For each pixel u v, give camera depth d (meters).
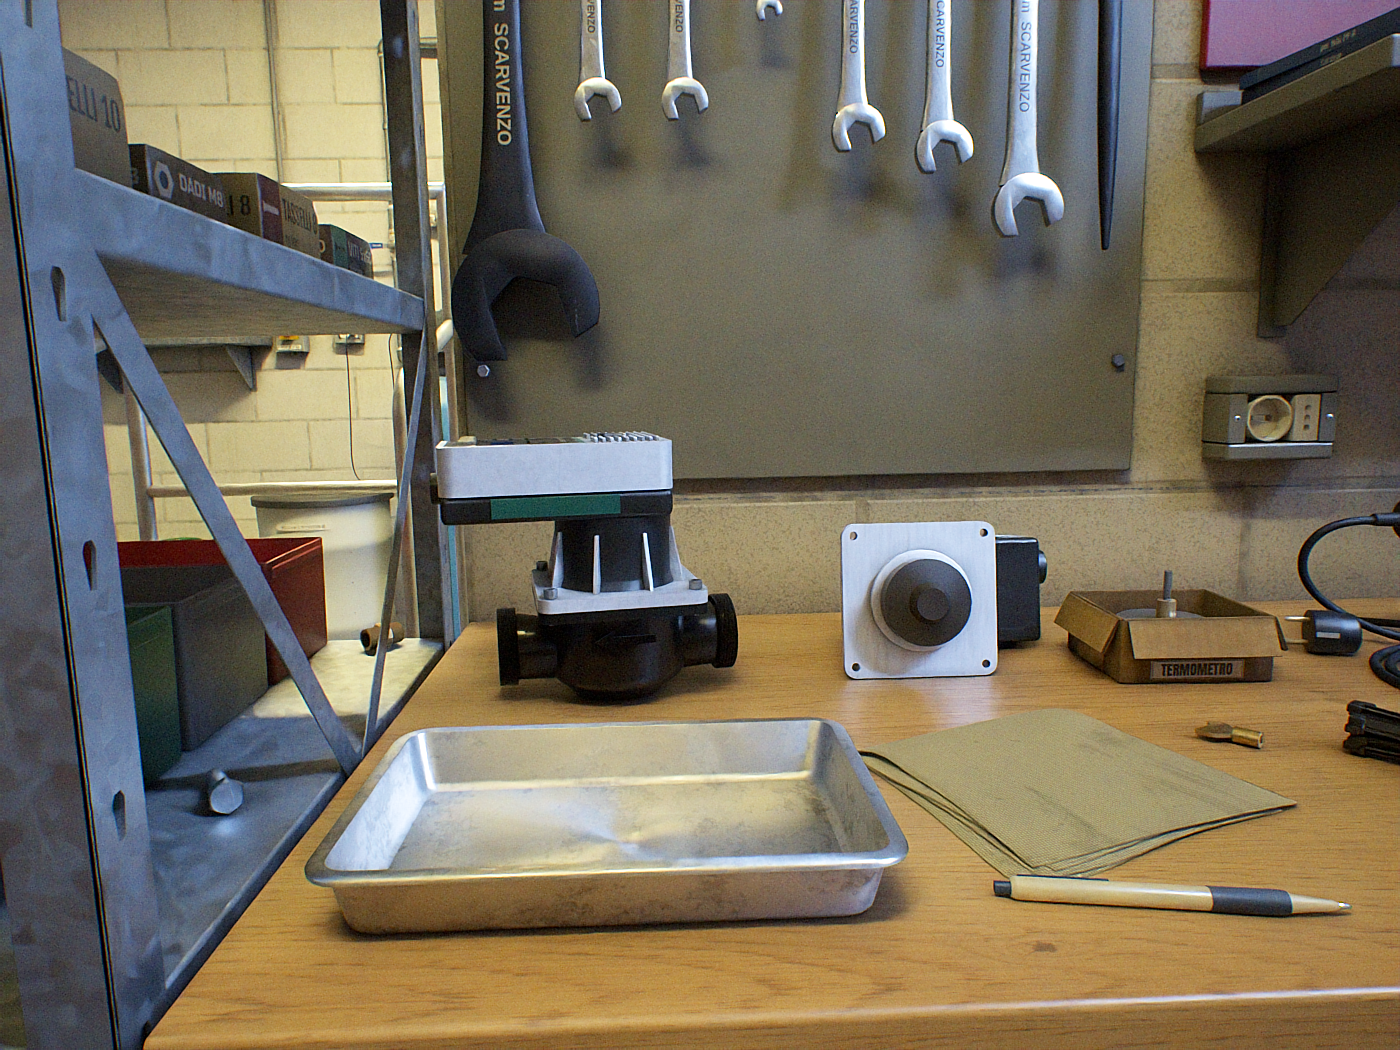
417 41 0.853
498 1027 0.338
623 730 0.537
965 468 0.908
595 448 0.637
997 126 0.862
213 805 0.547
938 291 0.882
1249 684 0.694
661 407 0.889
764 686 0.710
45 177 0.323
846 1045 0.343
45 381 0.320
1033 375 0.897
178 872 0.488
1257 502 0.937
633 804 0.507
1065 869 0.434
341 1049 0.336
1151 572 0.944
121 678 0.361
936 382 0.895
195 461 0.424
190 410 3.635
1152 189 0.887
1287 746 0.577
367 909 0.387
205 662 0.671
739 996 0.351
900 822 0.487
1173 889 0.402
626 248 0.866
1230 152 0.885
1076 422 0.906
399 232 0.885
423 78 3.485
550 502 0.636
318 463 3.683
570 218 0.860
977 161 0.866
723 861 0.383
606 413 0.888
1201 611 0.788
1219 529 0.939
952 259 0.878
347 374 3.636
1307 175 0.852
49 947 0.347
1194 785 0.511
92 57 3.433
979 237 0.876
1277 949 0.374
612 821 0.488
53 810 0.339
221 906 0.455
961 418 0.901
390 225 3.489
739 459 0.899
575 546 0.660
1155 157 0.883
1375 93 0.703
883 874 0.436
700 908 0.394
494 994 0.355
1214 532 0.940
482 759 0.534
